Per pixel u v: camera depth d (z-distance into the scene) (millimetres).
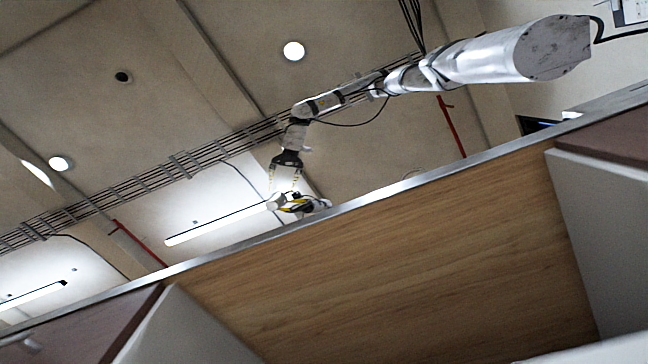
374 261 447
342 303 486
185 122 2207
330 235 426
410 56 1809
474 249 438
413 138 2269
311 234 425
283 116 1985
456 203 403
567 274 460
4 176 2226
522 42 342
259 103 2147
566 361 174
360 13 1898
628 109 345
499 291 476
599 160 307
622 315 416
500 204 404
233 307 489
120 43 1969
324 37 1958
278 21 1916
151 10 1751
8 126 2215
